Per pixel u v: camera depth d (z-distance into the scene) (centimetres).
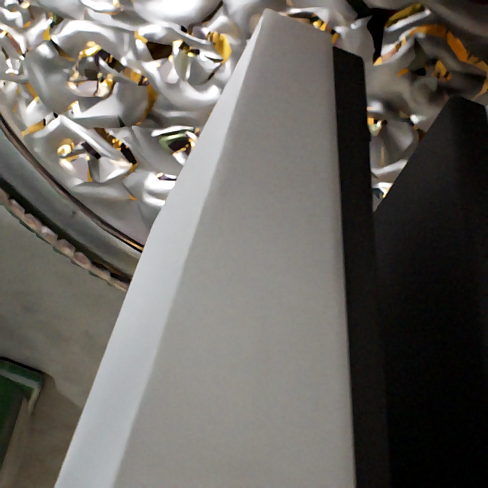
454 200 6.0
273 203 5.2
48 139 8.4
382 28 7.1
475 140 6.2
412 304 6.1
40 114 8.3
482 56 7.1
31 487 16.1
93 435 5.1
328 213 5.3
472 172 6.0
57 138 8.4
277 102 5.7
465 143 6.2
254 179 5.2
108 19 7.5
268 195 5.2
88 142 8.4
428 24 7.0
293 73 5.9
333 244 5.1
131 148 8.3
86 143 8.4
